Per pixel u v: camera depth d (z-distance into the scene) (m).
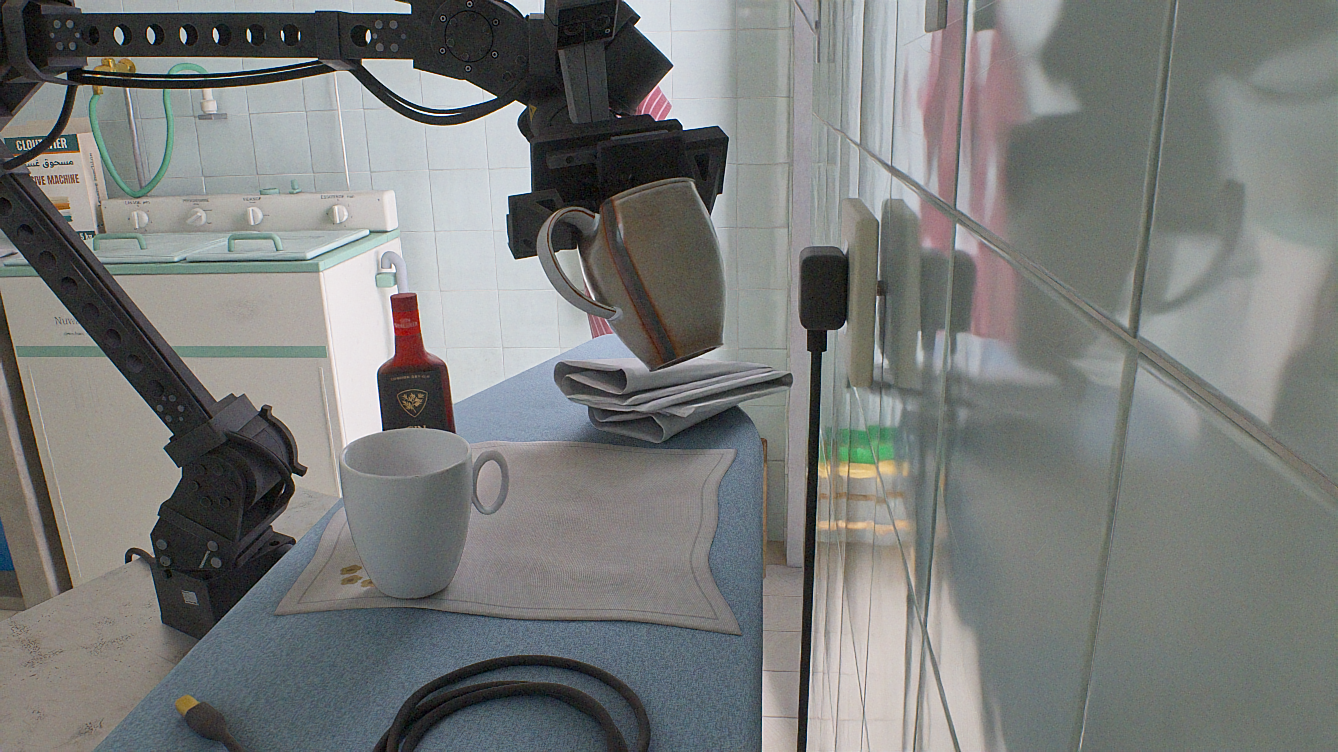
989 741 0.240
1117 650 0.155
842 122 0.711
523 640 0.575
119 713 0.715
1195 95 0.126
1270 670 0.106
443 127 2.255
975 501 0.262
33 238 0.763
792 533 2.337
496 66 0.656
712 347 0.581
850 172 0.644
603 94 0.626
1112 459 0.158
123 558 2.135
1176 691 0.131
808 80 2.001
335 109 2.268
